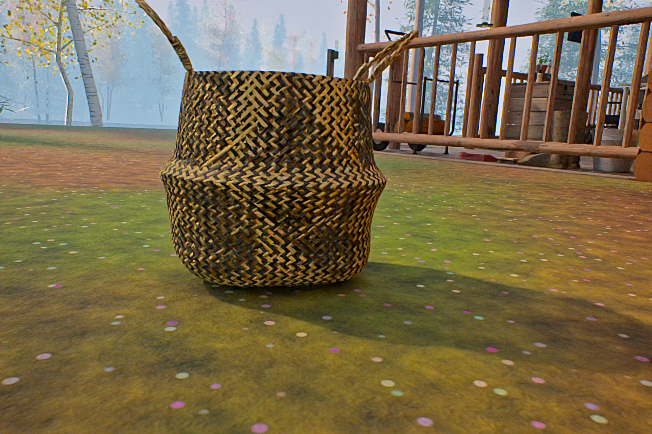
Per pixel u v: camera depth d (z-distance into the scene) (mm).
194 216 706
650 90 2960
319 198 679
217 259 699
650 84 2788
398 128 4279
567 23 3150
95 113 10619
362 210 741
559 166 3416
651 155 2808
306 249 701
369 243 805
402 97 4217
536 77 6398
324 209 691
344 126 710
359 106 735
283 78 670
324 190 676
